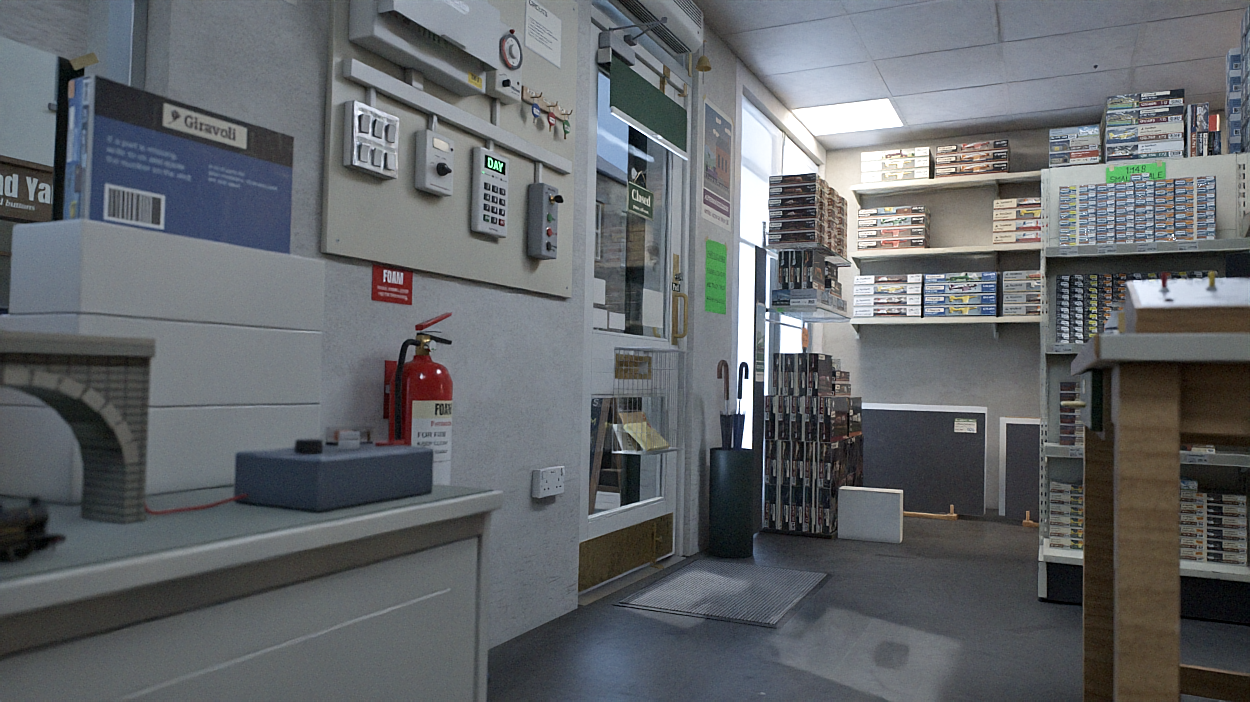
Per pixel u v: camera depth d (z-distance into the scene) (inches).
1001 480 197.62
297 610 35.16
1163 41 159.17
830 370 181.77
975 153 209.30
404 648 40.82
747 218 180.79
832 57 170.41
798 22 154.22
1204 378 37.72
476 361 93.77
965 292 209.16
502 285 97.42
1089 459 76.99
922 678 89.59
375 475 40.90
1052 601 123.05
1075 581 120.80
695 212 151.43
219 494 42.98
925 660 95.47
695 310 151.35
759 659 94.59
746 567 139.85
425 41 80.34
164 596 29.92
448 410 78.83
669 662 92.94
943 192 223.60
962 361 219.96
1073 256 128.69
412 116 83.16
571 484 112.49
